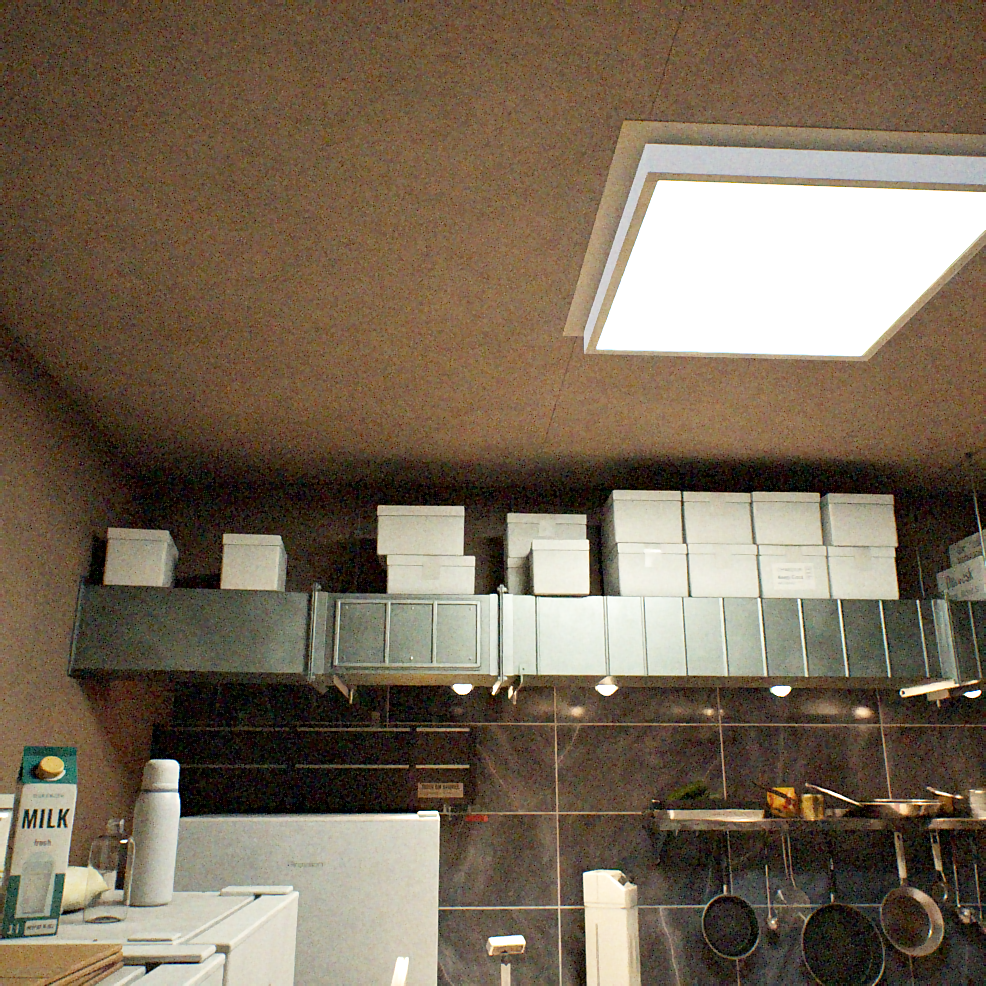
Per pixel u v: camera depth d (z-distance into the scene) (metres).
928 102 1.350
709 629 2.599
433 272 1.795
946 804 3.300
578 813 3.301
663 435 2.619
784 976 3.182
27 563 2.129
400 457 2.794
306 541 2.974
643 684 2.758
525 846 3.257
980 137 1.420
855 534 2.712
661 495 2.716
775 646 2.595
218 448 2.720
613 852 3.268
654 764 3.366
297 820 2.592
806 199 1.489
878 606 2.647
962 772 3.422
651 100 1.347
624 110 1.367
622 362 2.172
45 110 1.367
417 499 3.037
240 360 2.162
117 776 2.761
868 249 1.626
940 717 3.478
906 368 2.203
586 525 3.045
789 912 3.244
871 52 1.259
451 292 1.867
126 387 2.308
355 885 2.552
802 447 2.711
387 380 2.268
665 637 2.585
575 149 1.450
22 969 0.828
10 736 2.059
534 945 3.164
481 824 3.270
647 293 1.770
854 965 3.128
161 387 2.308
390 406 2.422
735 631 2.601
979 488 3.081
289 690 3.368
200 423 2.534
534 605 2.590
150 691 3.066
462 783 3.120
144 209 1.600
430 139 1.428
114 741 2.730
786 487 3.070
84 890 1.416
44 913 1.195
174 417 2.493
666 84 1.316
